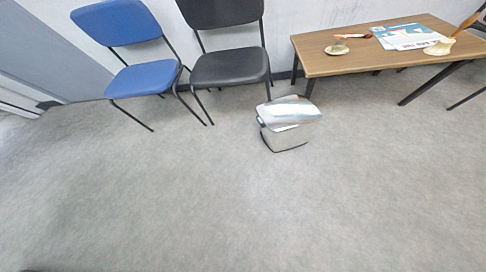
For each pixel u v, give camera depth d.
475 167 0.732
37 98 1.629
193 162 1.008
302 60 0.757
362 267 0.600
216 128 1.148
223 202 0.829
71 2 0.816
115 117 1.436
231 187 0.870
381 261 0.601
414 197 0.703
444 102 0.960
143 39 0.891
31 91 1.518
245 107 1.227
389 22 0.828
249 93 1.318
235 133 1.091
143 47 1.067
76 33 0.973
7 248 0.879
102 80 1.396
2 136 1.565
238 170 0.923
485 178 0.701
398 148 0.843
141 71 0.959
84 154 1.219
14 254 0.852
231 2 0.716
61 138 1.386
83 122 1.474
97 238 0.829
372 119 0.974
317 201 0.758
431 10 0.857
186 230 0.780
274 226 0.727
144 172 1.026
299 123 0.632
